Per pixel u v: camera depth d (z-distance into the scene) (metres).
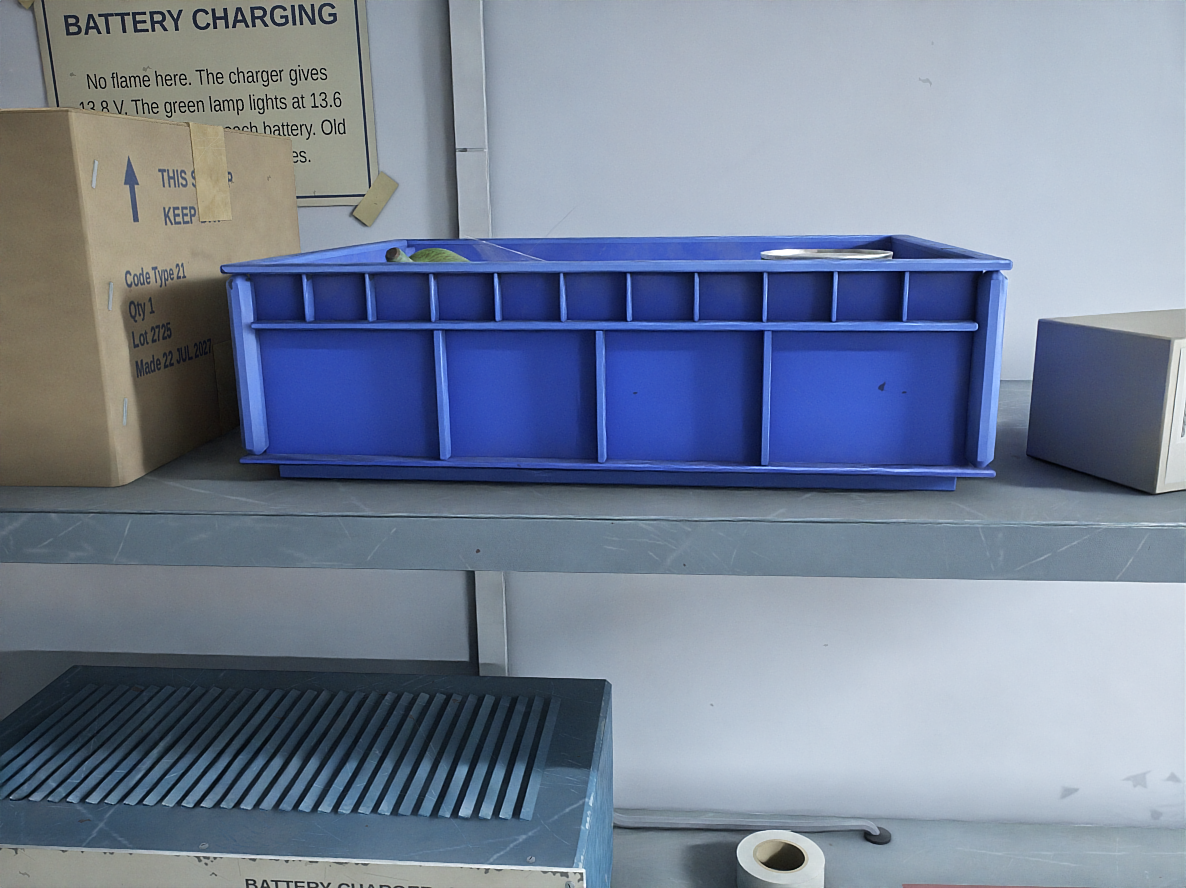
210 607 0.976
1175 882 0.859
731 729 0.961
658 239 0.790
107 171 0.553
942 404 0.524
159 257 0.608
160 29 0.850
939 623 0.919
